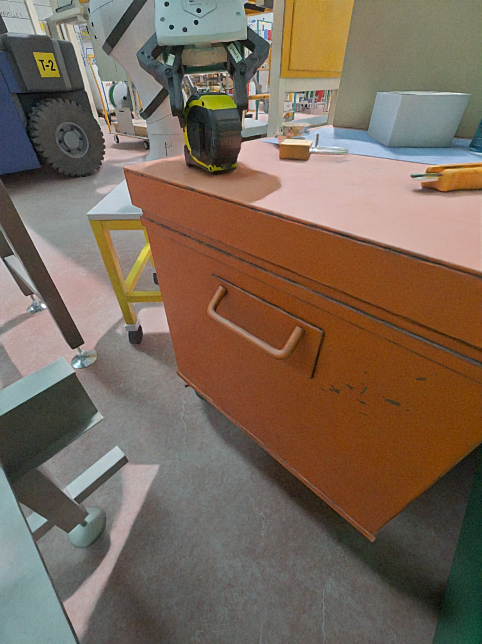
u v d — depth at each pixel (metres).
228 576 0.510
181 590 0.497
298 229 0.246
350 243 0.220
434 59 0.526
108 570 0.518
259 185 0.315
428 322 0.208
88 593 0.495
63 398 0.393
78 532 0.548
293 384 0.378
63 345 0.961
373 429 0.315
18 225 0.617
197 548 0.541
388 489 0.349
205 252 0.363
